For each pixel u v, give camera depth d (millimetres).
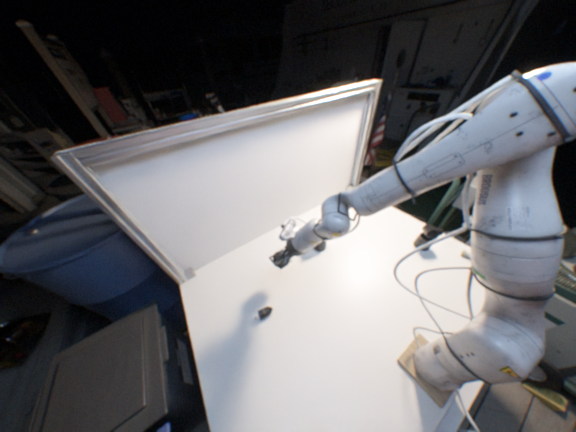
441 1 2698
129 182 547
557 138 189
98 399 591
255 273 841
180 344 917
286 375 561
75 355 694
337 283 769
